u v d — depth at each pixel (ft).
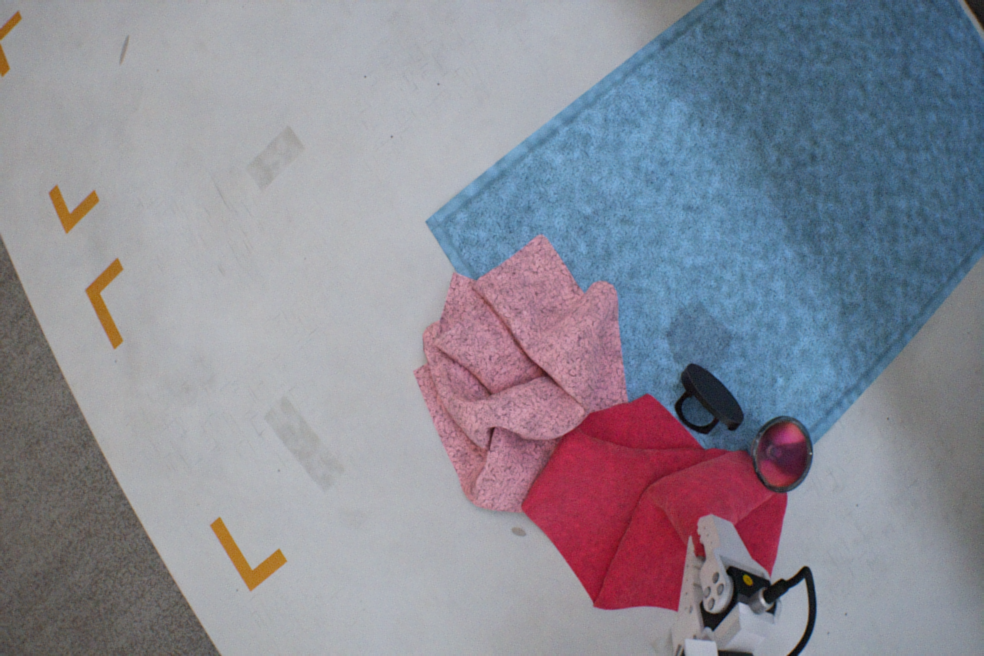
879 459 1.847
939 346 1.869
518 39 1.923
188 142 1.902
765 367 1.850
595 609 1.820
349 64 1.917
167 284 1.875
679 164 1.886
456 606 1.820
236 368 1.860
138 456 1.842
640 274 1.866
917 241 1.875
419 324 1.869
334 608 1.818
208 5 1.931
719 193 1.881
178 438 1.847
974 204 1.884
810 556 1.829
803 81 1.905
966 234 1.878
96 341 1.864
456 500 1.839
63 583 4.445
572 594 1.823
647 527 1.758
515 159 1.885
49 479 4.495
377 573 1.825
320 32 1.924
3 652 4.399
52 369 4.549
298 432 1.849
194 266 1.878
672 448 1.828
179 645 4.425
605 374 1.832
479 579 1.825
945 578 1.822
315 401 1.855
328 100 1.910
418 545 1.831
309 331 1.867
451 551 1.830
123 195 1.892
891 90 1.906
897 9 1.925
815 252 1.872
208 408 1.853
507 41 1.922
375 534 1.832
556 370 1.705
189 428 1.849
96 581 4.449
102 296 1.872
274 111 1.908
